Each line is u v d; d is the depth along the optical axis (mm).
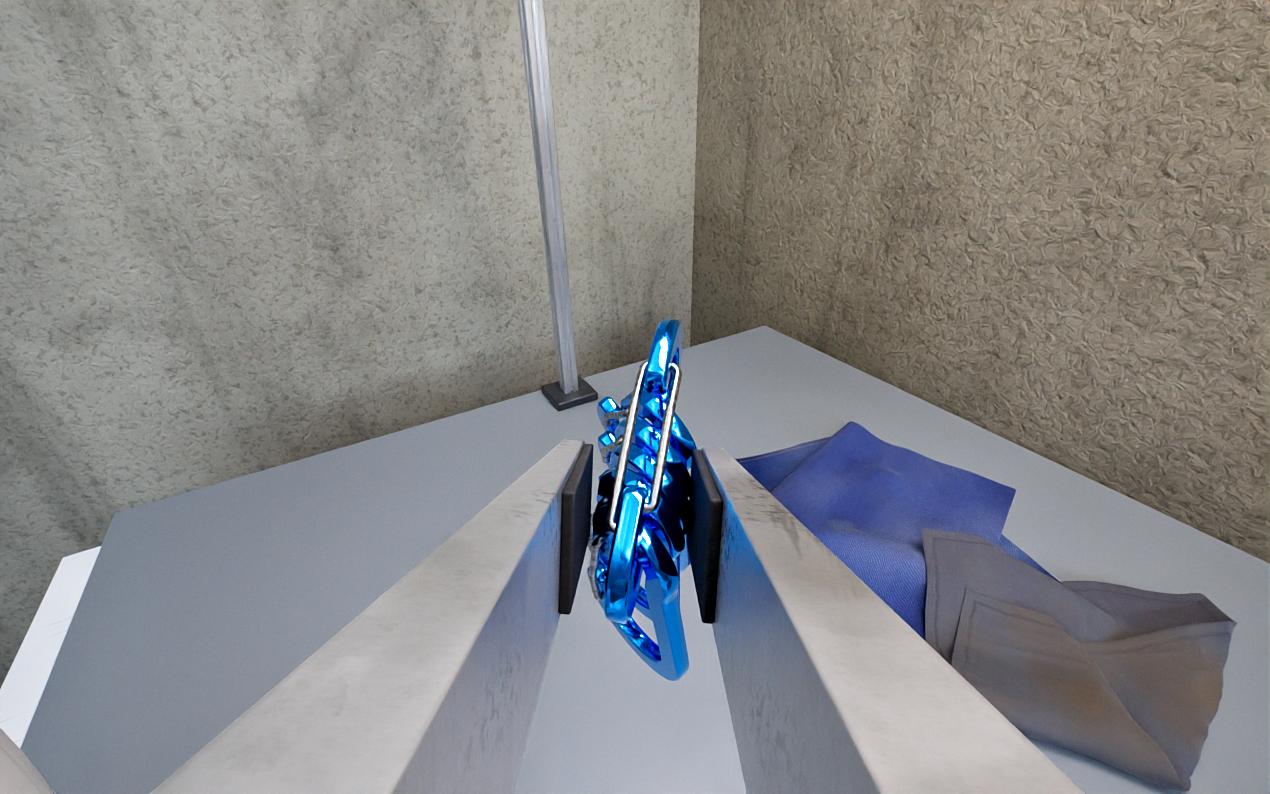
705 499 88
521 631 57
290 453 966
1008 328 646
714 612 85
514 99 889
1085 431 602
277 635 429
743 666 62
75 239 713
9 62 623
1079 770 327
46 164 671
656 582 97
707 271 1159
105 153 692
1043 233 587
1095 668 359
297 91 754
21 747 361
